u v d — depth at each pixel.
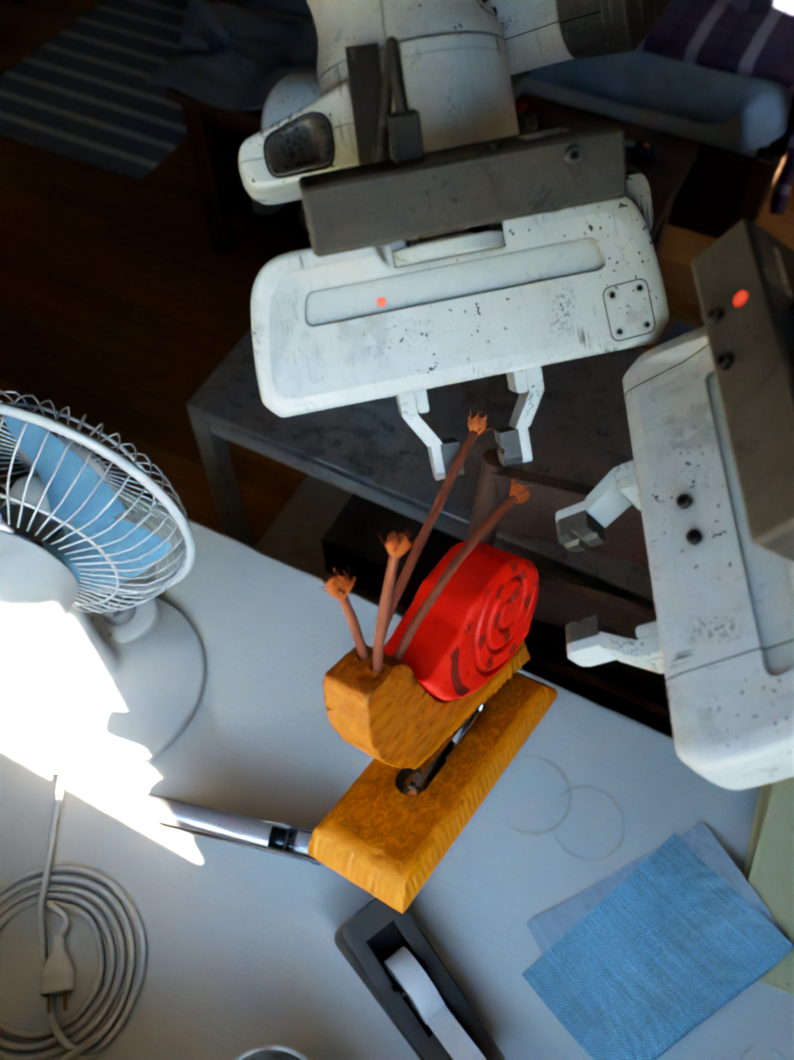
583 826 0.825
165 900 0.793
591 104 2.008
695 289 2.297
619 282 0.441
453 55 0.392
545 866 0.806
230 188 2.322
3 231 2.445
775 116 1.841
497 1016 0.741
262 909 0.788
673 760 0.858
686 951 0.761
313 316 0.437
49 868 0.798
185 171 2.581
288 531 1.641
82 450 0.727
